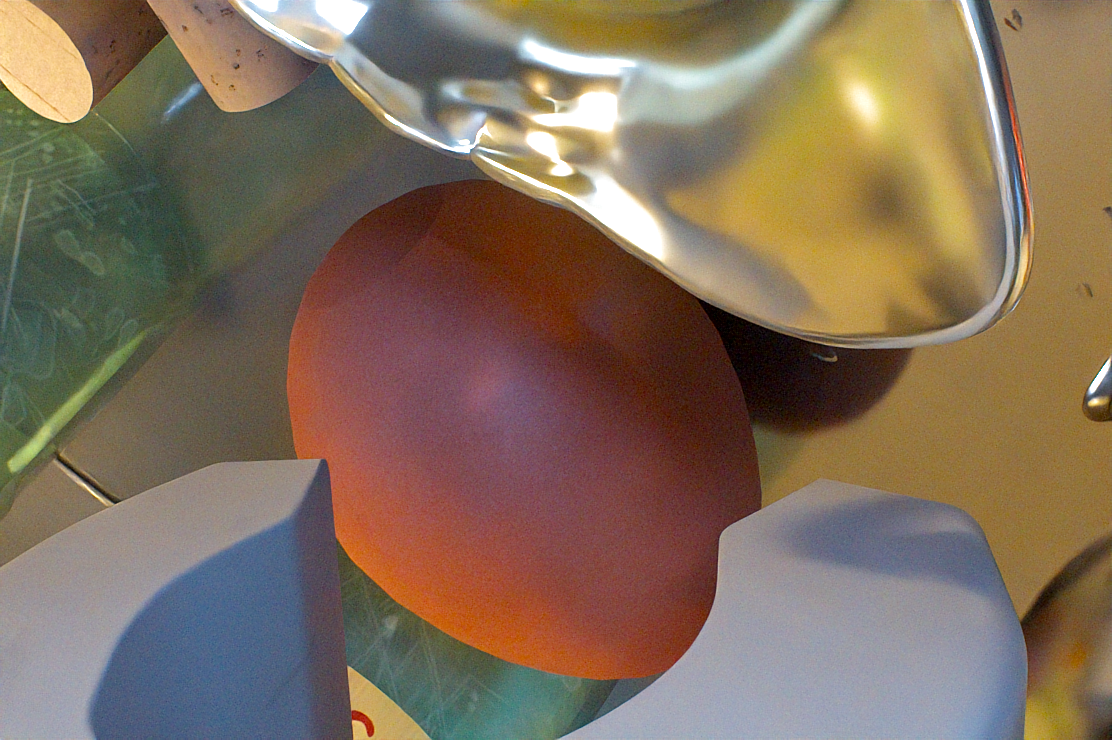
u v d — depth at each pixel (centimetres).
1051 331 25.8
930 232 12.0
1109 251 24.5
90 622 16.1
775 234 13.2
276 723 18.8
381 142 30.9
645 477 25.8
